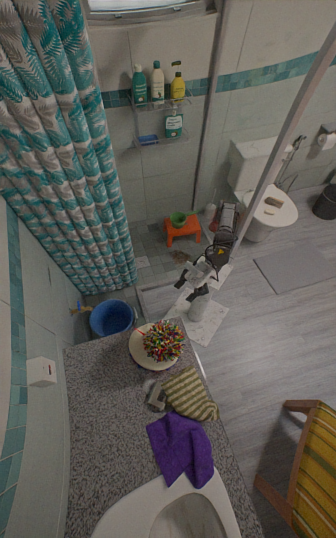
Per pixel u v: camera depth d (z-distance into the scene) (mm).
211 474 971
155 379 1142
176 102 1636
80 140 913
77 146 936
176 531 1023
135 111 1589
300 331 2105
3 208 1032
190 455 983
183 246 2480
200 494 1016
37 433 810
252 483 1647
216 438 1037
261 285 2320
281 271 2390
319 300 2250
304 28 1647
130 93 1601
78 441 1032
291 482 1348
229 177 2380
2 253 897
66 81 757
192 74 1614
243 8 1478
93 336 2017
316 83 1026
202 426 1055
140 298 2165
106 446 1023
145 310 2110
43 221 1206
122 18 1380
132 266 1862
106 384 1130
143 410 1081
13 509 704
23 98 764
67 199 1122
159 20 1415
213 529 1021
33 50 702
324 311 2198
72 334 1459
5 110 783
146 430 1043
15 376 752
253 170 2201
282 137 1202
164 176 2235
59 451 933
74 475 992
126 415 1072
